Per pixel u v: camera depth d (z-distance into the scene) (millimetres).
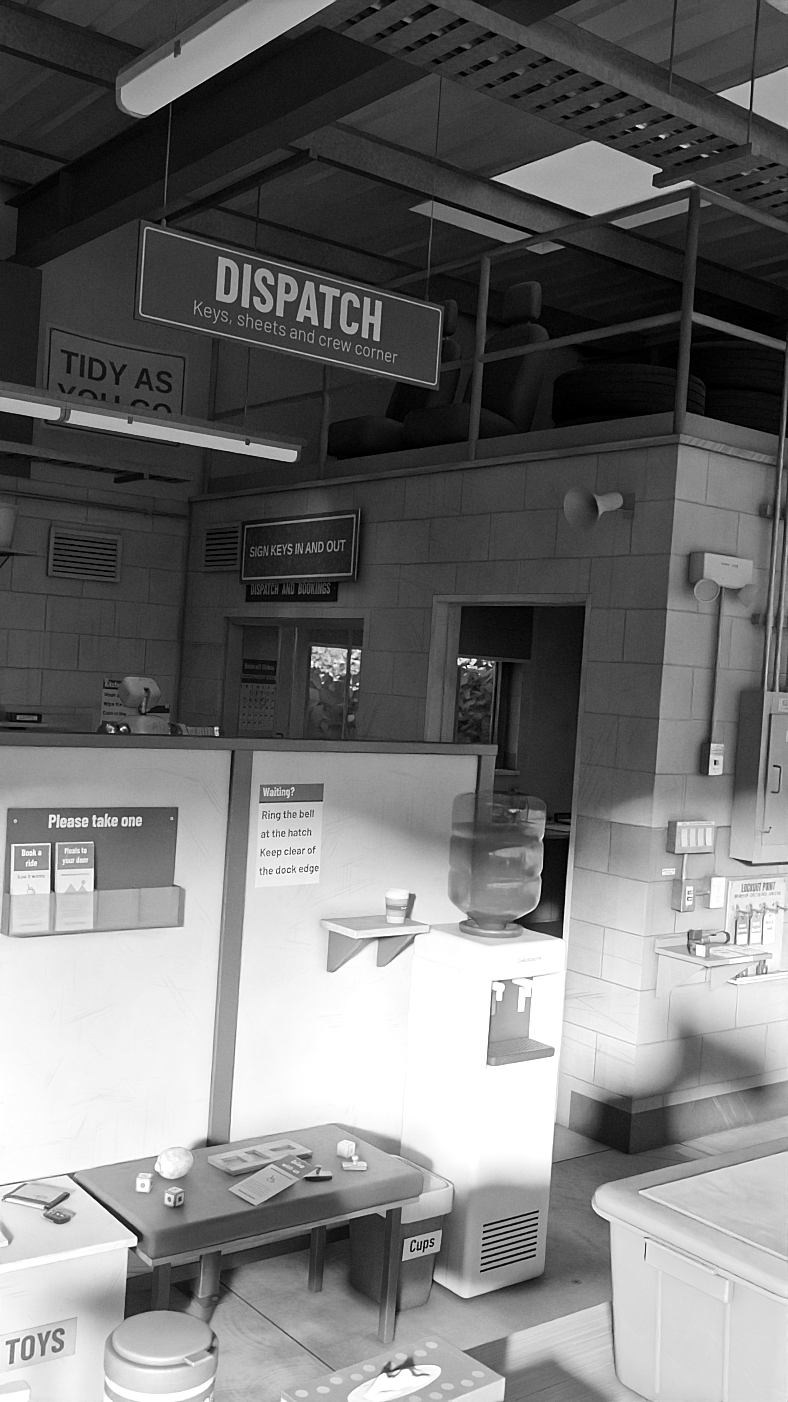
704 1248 1503
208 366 7840
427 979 3844
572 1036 5191
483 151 6335
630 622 5040
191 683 7640
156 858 3454
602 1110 5054
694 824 4992
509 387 6760
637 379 5601
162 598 7655
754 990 5347
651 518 4979
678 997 5065
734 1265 1469
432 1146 3797
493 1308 3663
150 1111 3493
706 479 4994
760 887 5319
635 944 4959
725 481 5061
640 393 5608
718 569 4950
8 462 7064
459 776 4073
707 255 7684
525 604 5593
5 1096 3249
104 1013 3397
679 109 3987
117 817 3381
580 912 5184
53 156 6750
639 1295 1602
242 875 3608
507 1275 3761
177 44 2979
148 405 7591
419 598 6041
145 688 6558
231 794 3575
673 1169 1735
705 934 5128
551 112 4014
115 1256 2938
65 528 7275
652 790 4923
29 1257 2806
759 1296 1462
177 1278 3564
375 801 3883
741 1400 1486
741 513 5129
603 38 5151
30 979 3271
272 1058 3716
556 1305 3705
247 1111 3676
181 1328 1296
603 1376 1651
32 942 3269
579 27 5072
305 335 4470
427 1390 1474
